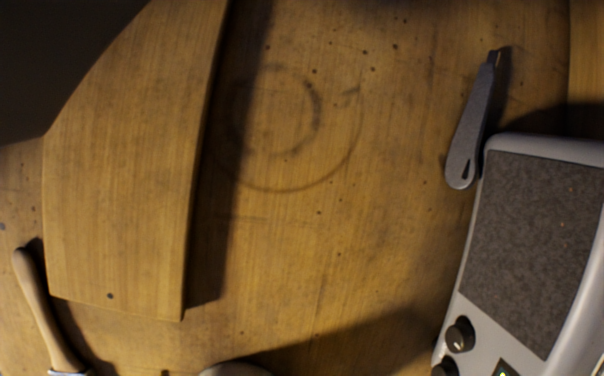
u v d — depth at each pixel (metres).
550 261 0.153
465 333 0.214
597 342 0.127
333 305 0.255
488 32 0.227
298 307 0.249
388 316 0.270
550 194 0.157
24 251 0.184
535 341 0.153
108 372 0.231
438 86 0.229
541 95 0.253
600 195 0.120
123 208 0.187
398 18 0.210
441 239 0.262
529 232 0.173
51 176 0.171
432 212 0.253
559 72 0.253
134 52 0.166
